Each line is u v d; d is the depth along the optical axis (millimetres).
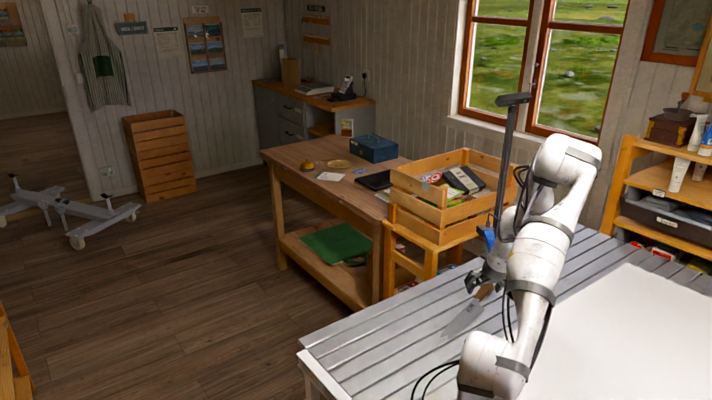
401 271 2565
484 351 805
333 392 1216
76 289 3172
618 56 2371
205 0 4371
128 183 4540
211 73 4626
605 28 2457
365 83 4067
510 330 928
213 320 2873
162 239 3769
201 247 3652
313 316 2899
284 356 2595
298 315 2909
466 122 3246
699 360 1298
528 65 2837
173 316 2910
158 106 4452
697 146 1782
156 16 4181
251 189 4642
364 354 1333
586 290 1590
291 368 2515
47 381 2448
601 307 1508
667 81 2226
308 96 4147
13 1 6654
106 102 4141
